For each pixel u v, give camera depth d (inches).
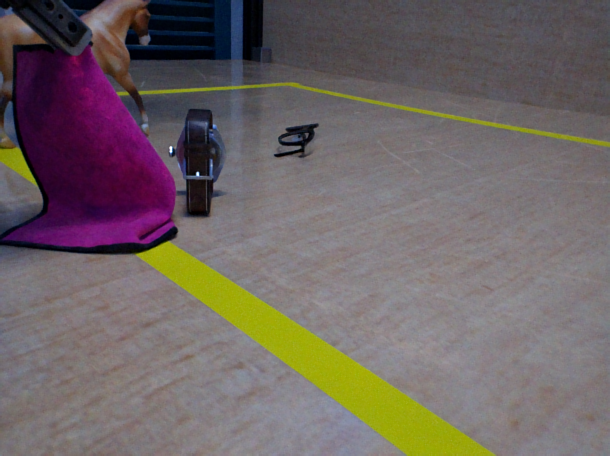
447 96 44.34
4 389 9.92
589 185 23.26
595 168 25.77
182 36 60.41
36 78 15.31
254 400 9.85
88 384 10.08
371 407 9.85
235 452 8.76
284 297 13.24
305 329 11.99
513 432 9.59
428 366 11.08
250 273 14.30
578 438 9.62
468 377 10.85
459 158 26.50
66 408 9.52
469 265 15.53
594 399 10.58
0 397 9.74
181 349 11.12
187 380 10.26
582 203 21.08
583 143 30.41
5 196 18.42
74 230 16.00
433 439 9.27
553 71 39.99
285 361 10.91
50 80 14.95
